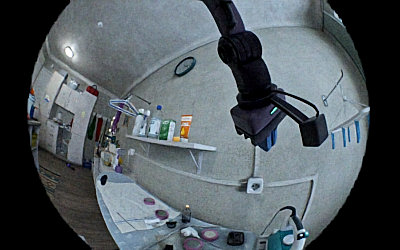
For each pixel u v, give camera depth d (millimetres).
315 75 295
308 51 334
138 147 976
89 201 394
